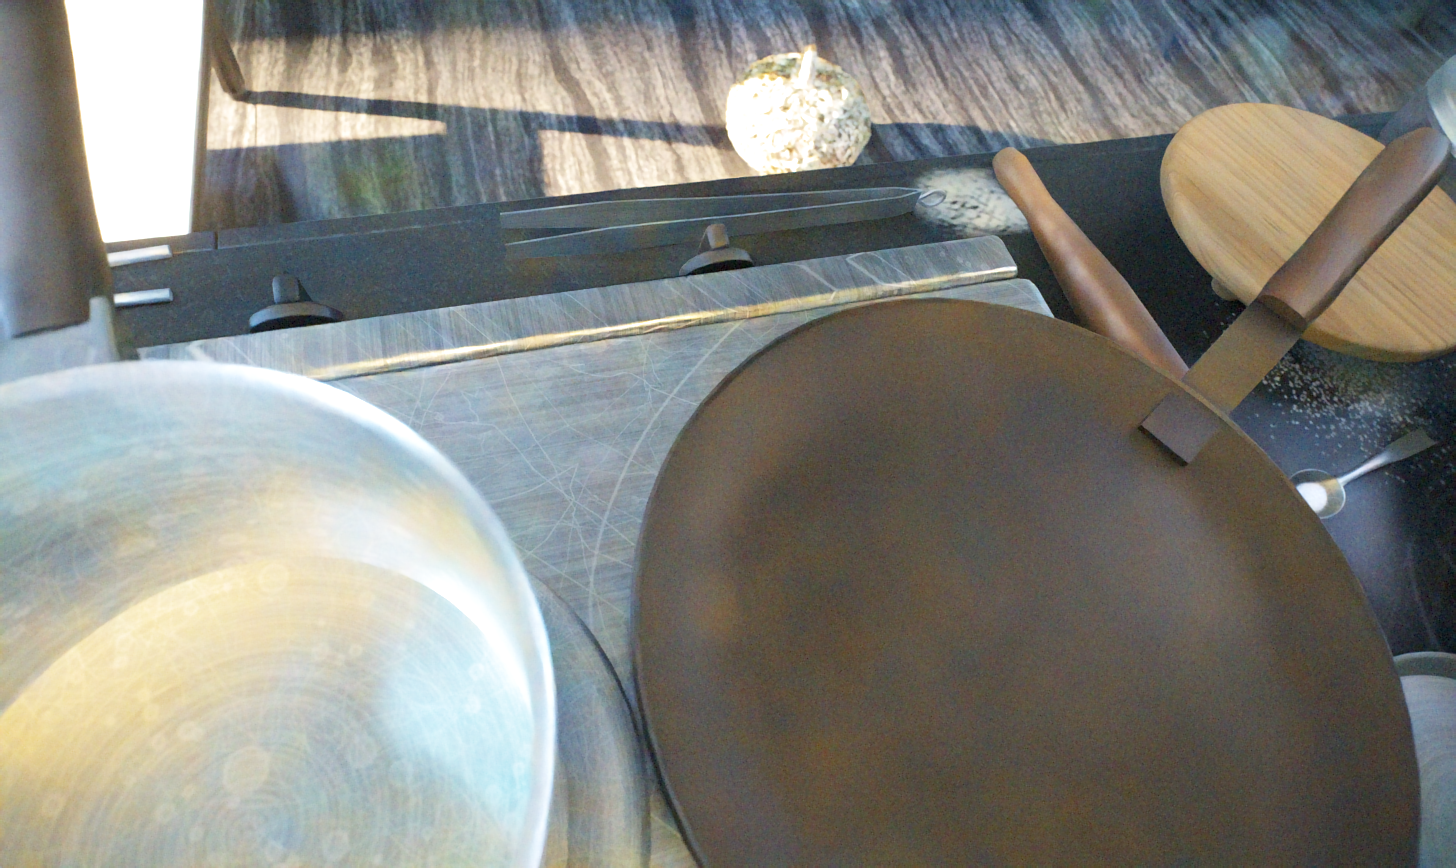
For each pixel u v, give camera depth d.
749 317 0.396
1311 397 0.542
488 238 0.515
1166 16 2.337
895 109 1.948
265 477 0.218
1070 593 0.289
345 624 0.250
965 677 0.268
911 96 1.982
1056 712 0.266
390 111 1.711
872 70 2.014
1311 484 0.502
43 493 0.196
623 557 0.319
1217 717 0.273
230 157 1.586
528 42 1.888
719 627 0.263
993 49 2.133
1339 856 0.250
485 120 1.737
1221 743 0.268
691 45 1.966
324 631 0.248
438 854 0.222
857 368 0.323
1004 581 0.288
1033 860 0.242
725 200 0.537
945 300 0.339
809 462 0.302
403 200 1.591
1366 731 0.271
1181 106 2.118
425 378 0.348
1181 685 0.277
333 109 1.691
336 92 1.718
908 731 0.256
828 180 0.586
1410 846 0.250
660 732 0.238
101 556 0.222
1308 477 0.502
